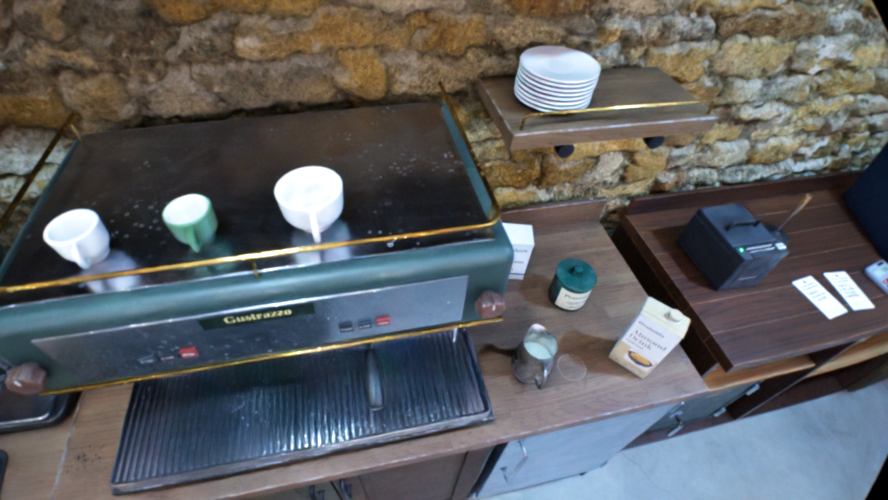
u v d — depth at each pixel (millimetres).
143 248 567
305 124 781
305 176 598
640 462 1675
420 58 877
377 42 833
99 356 556
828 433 1762
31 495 762
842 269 1217
